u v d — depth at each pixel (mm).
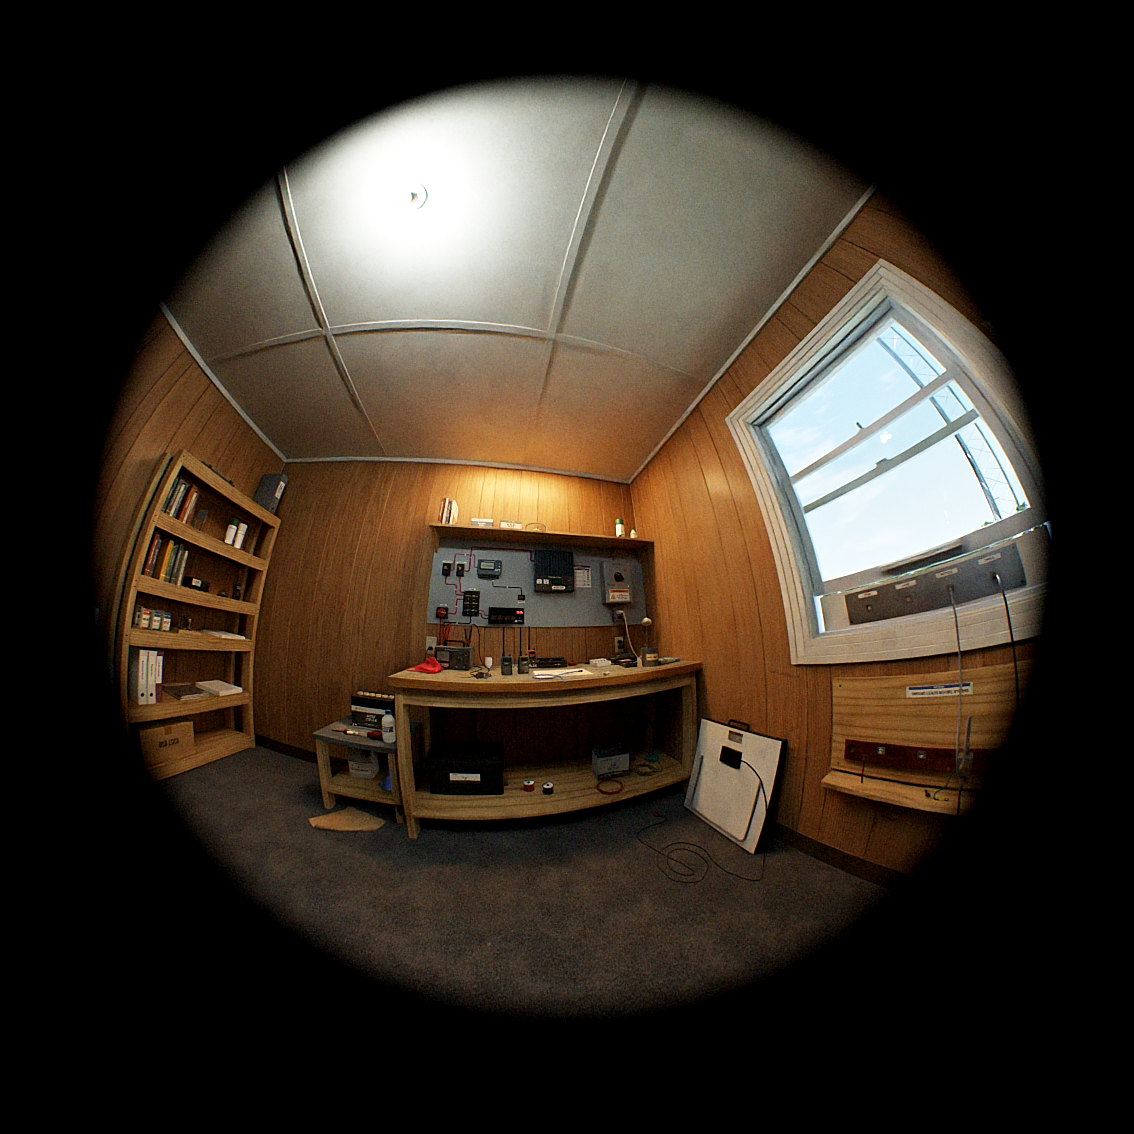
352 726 958
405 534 1641
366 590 1443
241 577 1054
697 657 1309
